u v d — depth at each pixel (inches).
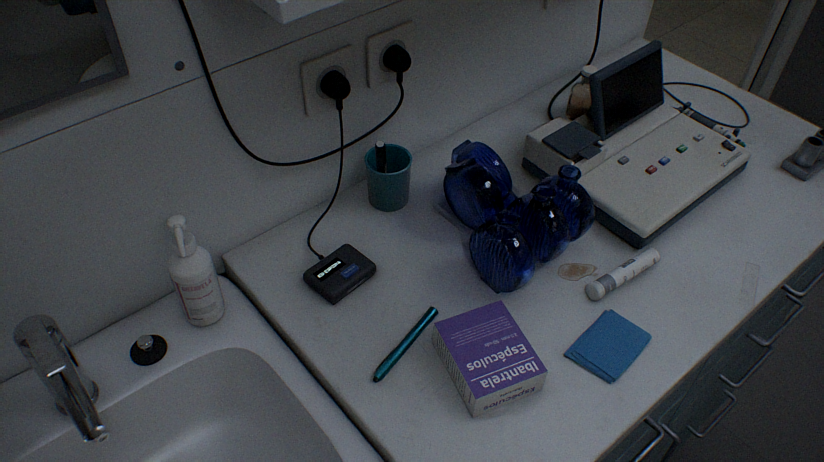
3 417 32.90
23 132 27.74
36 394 33.80
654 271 39.55
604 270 39.50
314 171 40.82
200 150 34.25
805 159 45.01
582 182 41.99
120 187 32.36
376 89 40.29
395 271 39.02
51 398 33.67
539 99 51.30
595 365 34.59
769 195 44.44
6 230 29.73
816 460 68.39
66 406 29.25
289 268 38.96
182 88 31.49
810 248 41.18
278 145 37.62
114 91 29.34
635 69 44.29
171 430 37.24
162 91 30.97
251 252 39.73
